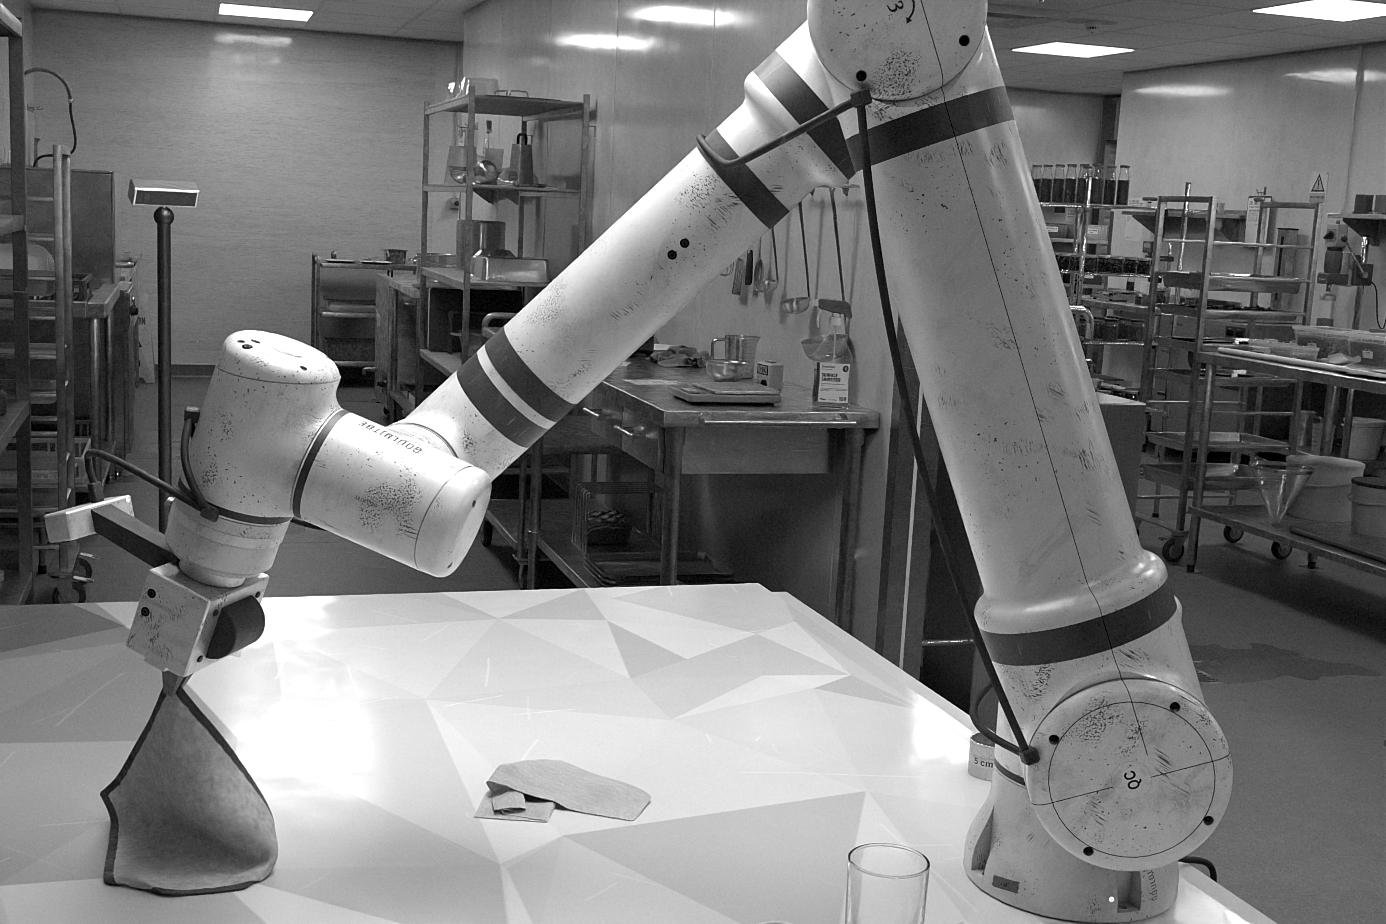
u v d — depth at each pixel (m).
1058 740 1.203
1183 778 1.193
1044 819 1.213
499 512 5.910
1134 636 1.199
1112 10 7.951
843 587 3.858
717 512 4.963
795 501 4.323
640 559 4.729
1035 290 1.187
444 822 1.543
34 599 5.075
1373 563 5.392
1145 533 7.135
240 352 1.272
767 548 4.534
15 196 4.485
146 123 10.740
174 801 1.428
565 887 1.410
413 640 2.167
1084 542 1.201
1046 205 8.006
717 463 3.780
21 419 4.382
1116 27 8.608
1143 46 9.425
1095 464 1.207
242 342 1.288
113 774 1.624
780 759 1.769
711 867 1.469
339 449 1.281
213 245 11.007
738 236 1.367
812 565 4.206
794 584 4.331
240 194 11.006
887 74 1.149
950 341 1.196
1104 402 3.972
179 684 1.384
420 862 1.447
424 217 7.538
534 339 1.388
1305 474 5.911
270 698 1.890
